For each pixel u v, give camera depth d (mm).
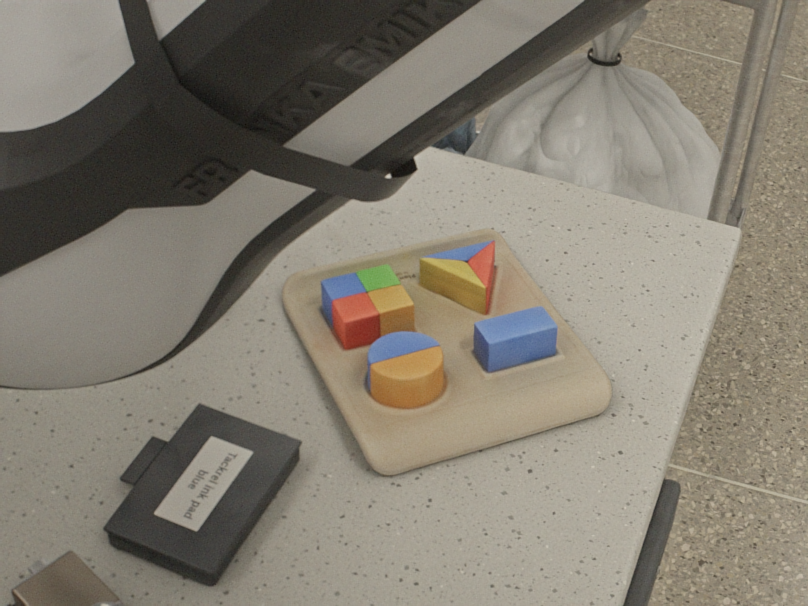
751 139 1995
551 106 1714
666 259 1062
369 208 1034
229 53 224
